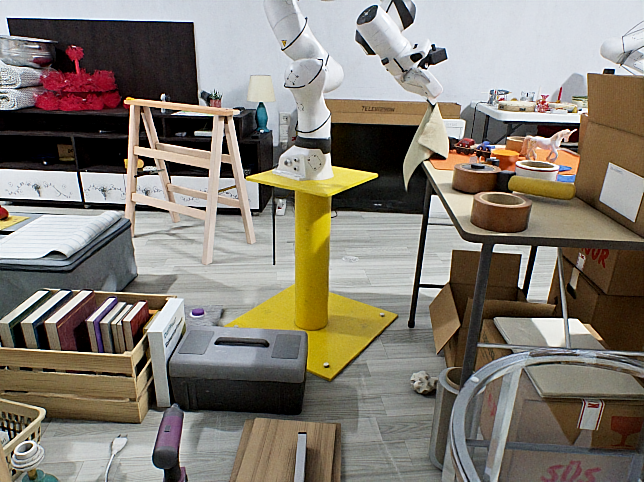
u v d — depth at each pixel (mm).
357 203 3270
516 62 3204
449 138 1546
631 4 3036
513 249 2747
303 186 1568
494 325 1393
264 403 1442
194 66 3324
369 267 2469
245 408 1454
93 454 1298
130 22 3249
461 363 1553
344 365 1674
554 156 1530
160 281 2264
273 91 3191
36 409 1269
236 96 3403
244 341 1470
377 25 1256
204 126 3197
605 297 1507
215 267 2423
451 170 1320
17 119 3209
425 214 1732
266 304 2059
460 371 1247
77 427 1388
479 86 3274
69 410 1405
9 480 590
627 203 901
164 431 1095
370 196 3245
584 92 3246
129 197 2701
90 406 1394
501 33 3145
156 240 2742
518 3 3074
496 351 1296
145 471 1250
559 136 1384
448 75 3261
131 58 3332
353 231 2958
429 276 2386
